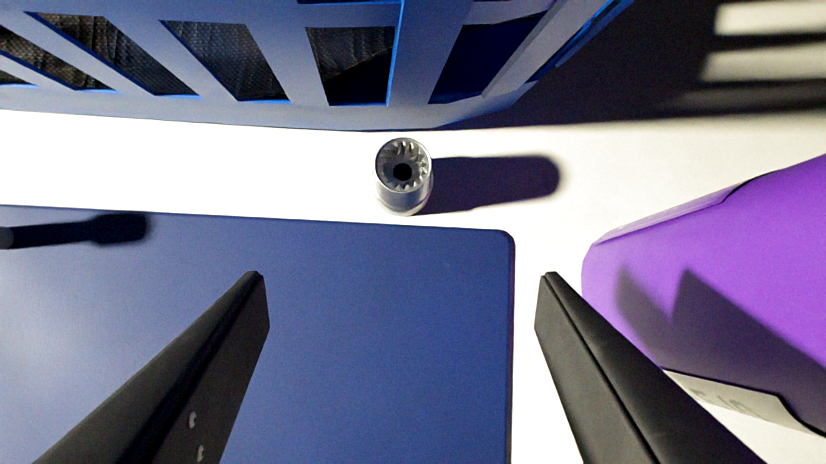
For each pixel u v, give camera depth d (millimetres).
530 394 254
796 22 285
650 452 76
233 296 118
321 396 250
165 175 265
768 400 132
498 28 275
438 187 267
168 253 258
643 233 198
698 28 283
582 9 144
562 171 270
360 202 265
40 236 258
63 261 256
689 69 280
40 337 251
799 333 117
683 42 282
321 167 268
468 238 262
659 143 273
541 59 184
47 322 252
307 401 249
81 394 247
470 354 254
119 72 189
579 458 250
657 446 76
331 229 261
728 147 274
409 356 253
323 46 235
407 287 258
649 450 76
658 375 90
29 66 190
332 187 266
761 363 130
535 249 264
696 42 282
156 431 78
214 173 266
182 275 256
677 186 270
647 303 188
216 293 256
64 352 250
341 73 234
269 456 245
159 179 265
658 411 82
